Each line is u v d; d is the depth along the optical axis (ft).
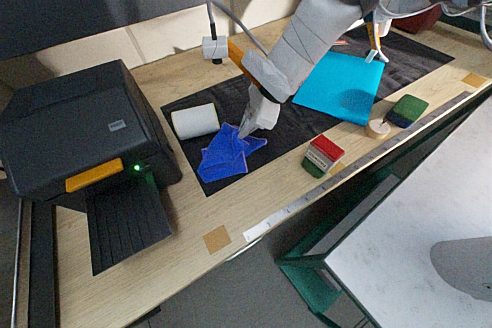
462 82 1.712
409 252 1.136
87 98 0.876
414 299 1.016
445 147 1.521
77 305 0.951
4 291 0.794
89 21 1.119
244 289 3.398
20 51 1.065
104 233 0.866
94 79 0.986
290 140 1.443
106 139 0.844
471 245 0.933
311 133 1.470
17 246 0.892
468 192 1.315
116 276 1.012
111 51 1.893
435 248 1.113
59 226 1.172
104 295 0.969
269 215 1.149
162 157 1.014
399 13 1.378
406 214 1.255
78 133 0.834
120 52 1.939
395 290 1.041
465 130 1.602
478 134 1.574
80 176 0.812
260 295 3.340
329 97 1.654
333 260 1.132
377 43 1.509
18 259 0.865
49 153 0.799
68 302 0.960
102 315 0.925
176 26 2.025
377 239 1.182
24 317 0.776
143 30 1.900
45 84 1.032
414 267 1.094
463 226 1.199
